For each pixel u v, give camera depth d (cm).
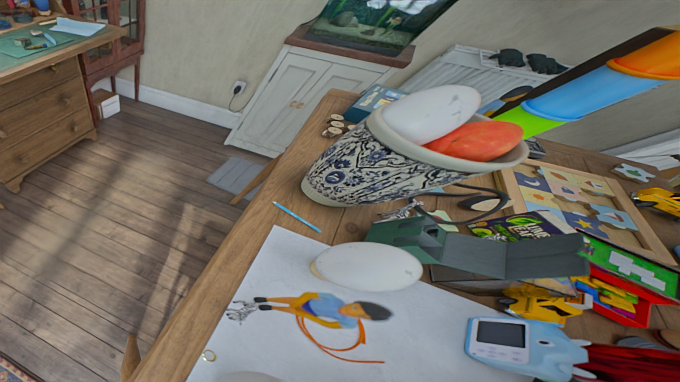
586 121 90.8
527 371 23.0
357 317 16.9
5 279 101.2
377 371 25.9
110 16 110.6
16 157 111.9
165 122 171.8
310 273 32.2
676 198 39.0
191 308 29.1
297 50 95.2
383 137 25.3
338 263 26.0
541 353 22.7
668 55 25.7
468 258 27.4
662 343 28.9
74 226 117.9
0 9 84.5
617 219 39.0
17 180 122.0
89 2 123.0
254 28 112.7
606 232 38.1
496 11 78.5
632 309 29.8
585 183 43.8
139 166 144.4
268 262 32.9
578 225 37.9
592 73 30.0
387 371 26.0
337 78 97.8
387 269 22.7
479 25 82.5
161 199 130.1
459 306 30.5
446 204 40.8
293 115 119.8
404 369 26.1
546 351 22.6
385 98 53.2
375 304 16.4
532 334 24.1
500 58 75.0
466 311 30.1
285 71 104.2
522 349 23.8
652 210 42.0
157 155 150.9
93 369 84.0
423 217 30.1
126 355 59.3
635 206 42.4
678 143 131.9
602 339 29.0
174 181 138.3
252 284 31.0
